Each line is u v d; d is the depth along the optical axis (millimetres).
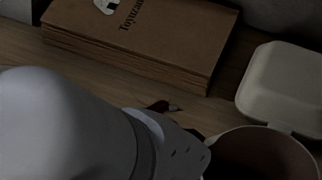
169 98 1283
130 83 1296
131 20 1309
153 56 1265
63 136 489
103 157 531
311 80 1228
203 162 691
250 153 1040
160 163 628
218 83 1311
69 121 492
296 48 1267
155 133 623
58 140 488
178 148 640
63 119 490
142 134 598
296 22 1359
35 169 489
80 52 1318
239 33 1384
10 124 496
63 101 494
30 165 488
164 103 1275
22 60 1306
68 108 494
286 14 1355
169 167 643
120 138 553
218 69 1330
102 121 529
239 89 1250
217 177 1045
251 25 1400
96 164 526
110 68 1311
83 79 1292
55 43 1325
